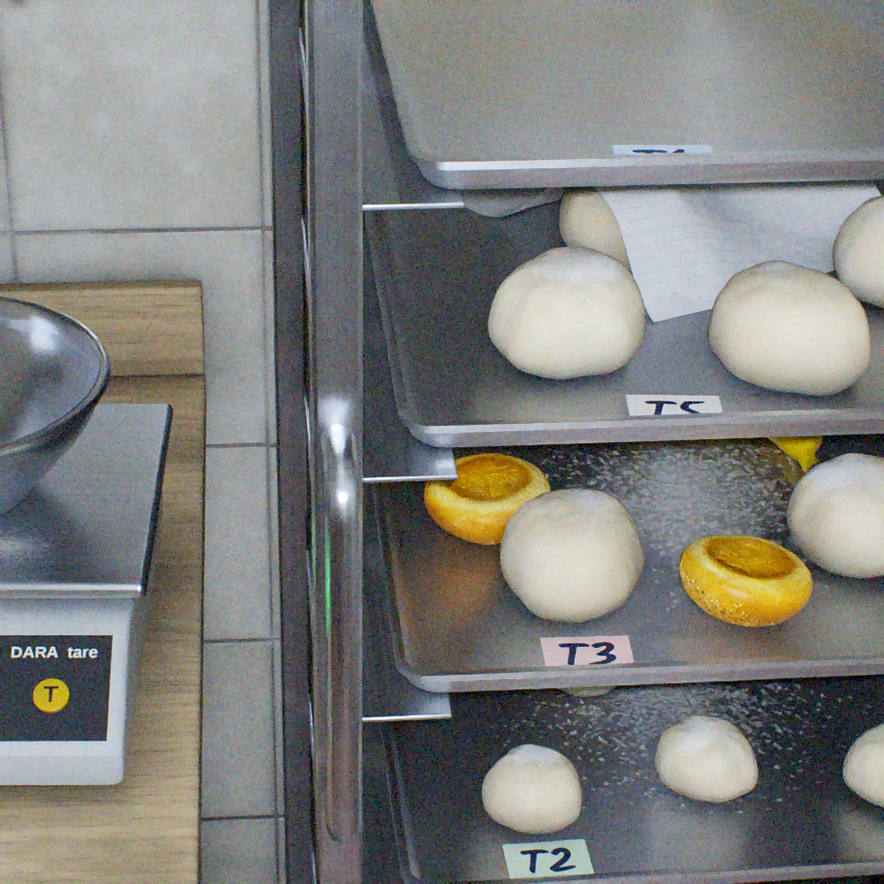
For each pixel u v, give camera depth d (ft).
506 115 3.841
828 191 4.654
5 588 4.591
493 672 4.027
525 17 4.284
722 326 4.029
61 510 4.844
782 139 3.771
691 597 4.232
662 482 4.728
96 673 4.539
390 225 4.638
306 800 6.641
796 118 3.856
